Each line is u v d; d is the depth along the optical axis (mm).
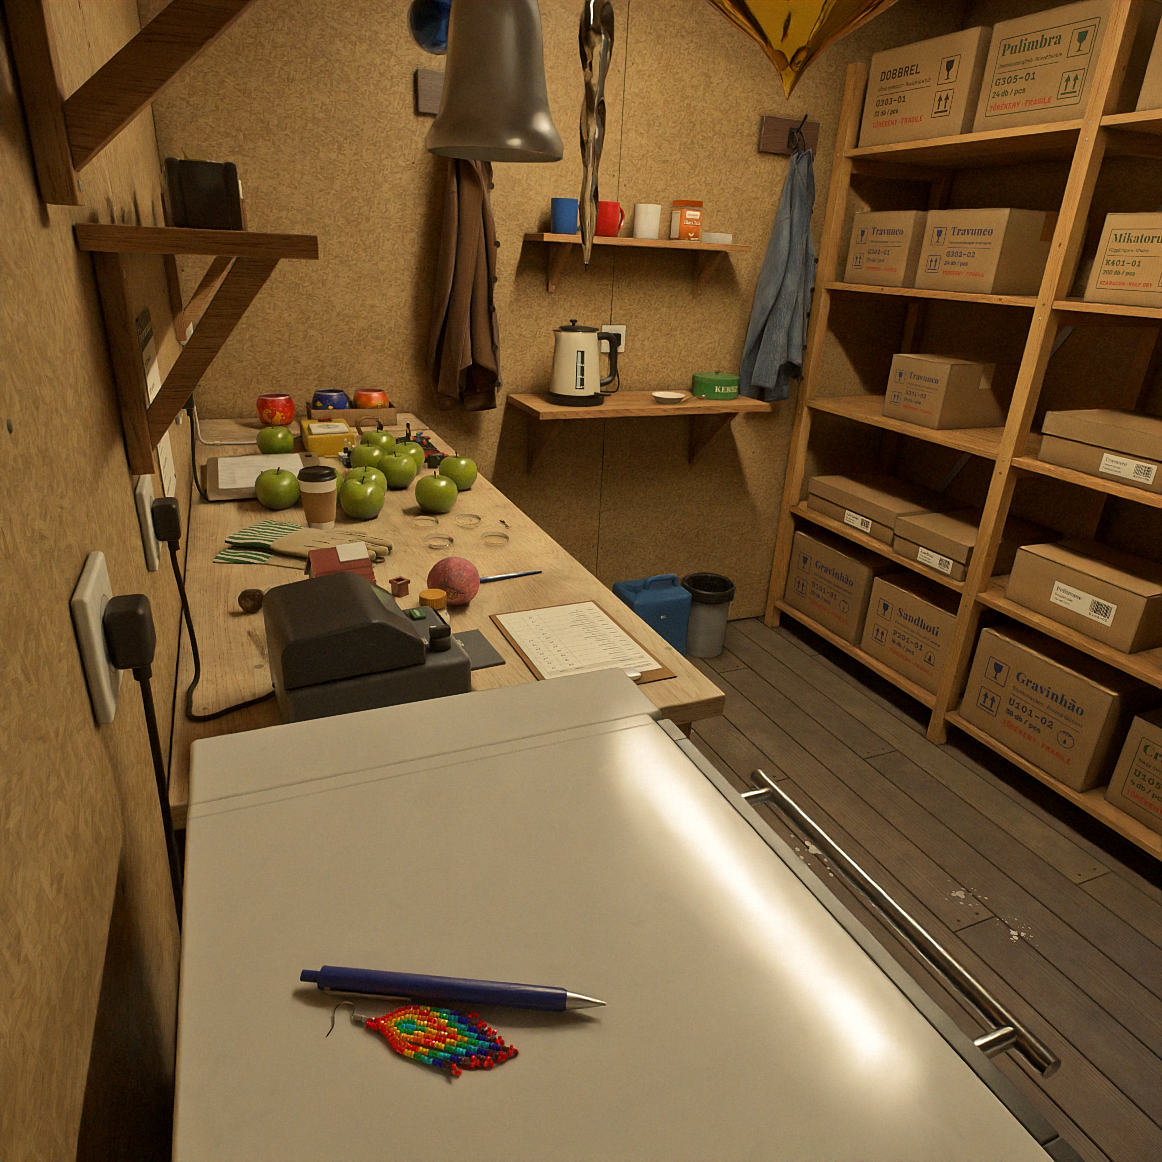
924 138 2286
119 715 555
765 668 2886
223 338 745
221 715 841
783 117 2521
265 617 838
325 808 476
